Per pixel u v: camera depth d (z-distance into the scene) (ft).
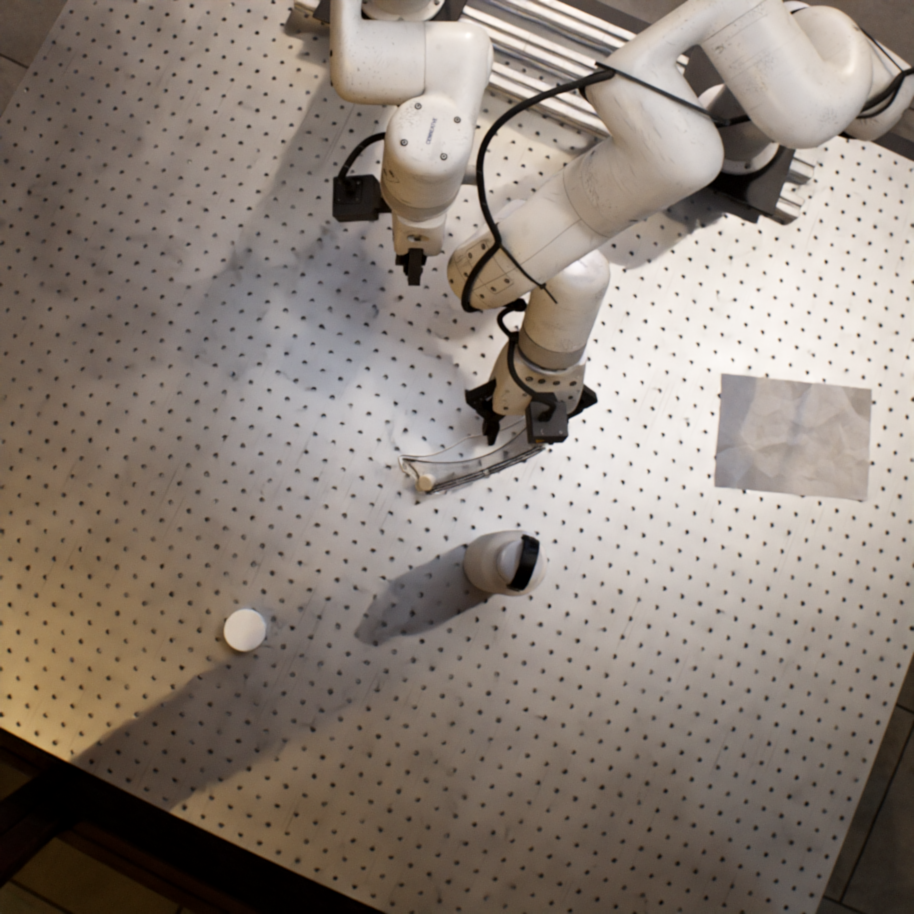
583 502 4.906
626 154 3.569
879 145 5.344
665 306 5.130
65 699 4.682
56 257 5.179
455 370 5.055
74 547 4.849
